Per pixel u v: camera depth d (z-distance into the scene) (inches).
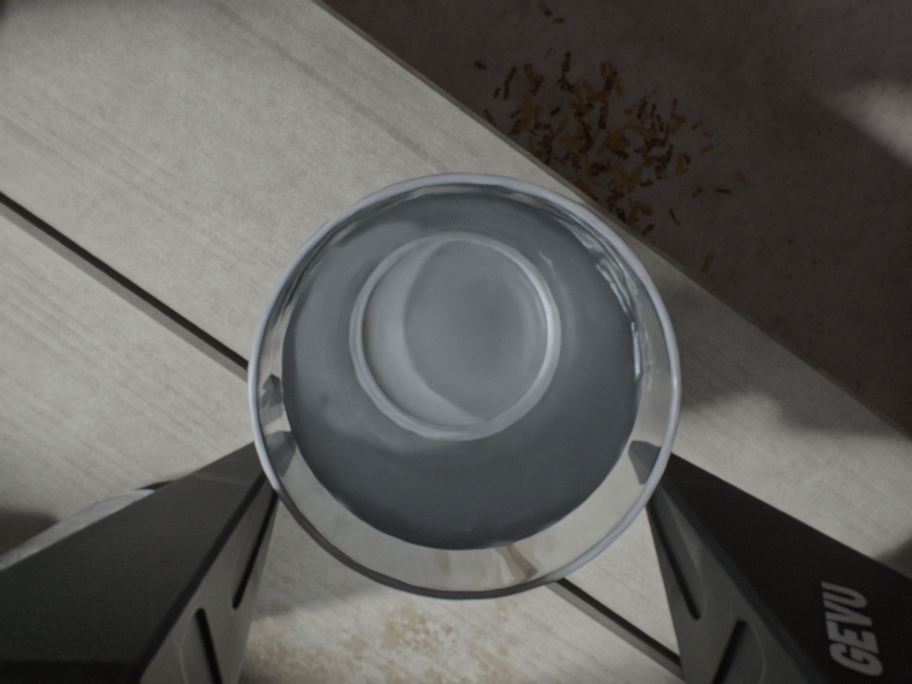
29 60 8.45
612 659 9.36
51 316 8.81
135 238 8.69
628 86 42.10
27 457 9.00
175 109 8.52
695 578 3.43
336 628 9.28
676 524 3.72
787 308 43.62
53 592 2.64
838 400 8.98
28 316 8.80
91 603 2.58
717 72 42.05
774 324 43.72
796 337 43.82
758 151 42.57
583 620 9.30
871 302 43.62
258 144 8.58
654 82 42.08
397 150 8.60
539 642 9.33
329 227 3.27
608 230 3.28
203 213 8.66
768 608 2.69
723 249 43.19
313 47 8.46
